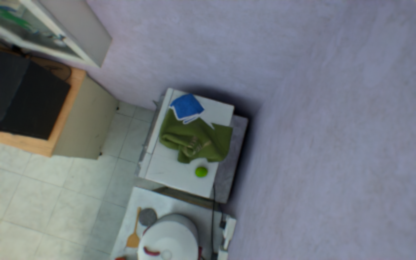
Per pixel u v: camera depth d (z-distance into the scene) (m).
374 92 0.303
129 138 2.199
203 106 1.103
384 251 0.221
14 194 2.102
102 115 1.951
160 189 1.756
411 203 0.207
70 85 1.489
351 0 0.460
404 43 0.275
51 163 2.155
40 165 2.152
